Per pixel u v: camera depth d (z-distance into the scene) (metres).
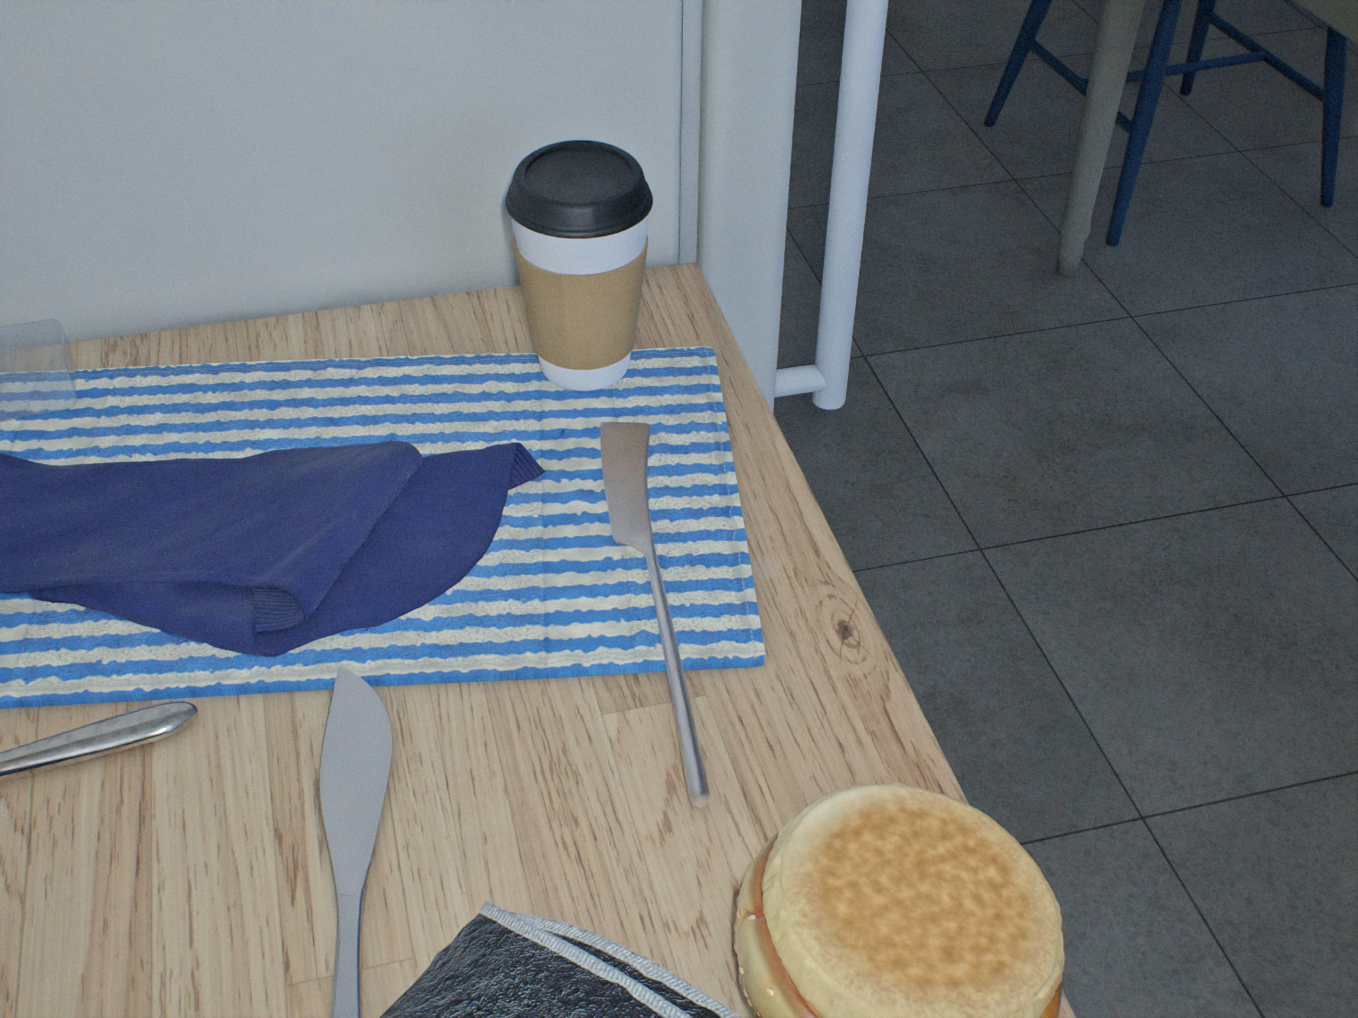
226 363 0.751
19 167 0.718
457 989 0.464
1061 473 2.128
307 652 0.606
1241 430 2.205
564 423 0.719
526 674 0.600
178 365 0.750
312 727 0.583
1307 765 1.742
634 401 0.732
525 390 0.738
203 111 0.722
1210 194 2.714
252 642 0.595
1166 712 1.799
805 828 0.474
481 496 0.669
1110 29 2.221
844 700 0.596
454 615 0.623
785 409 2.230
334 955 0.509
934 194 2.705
